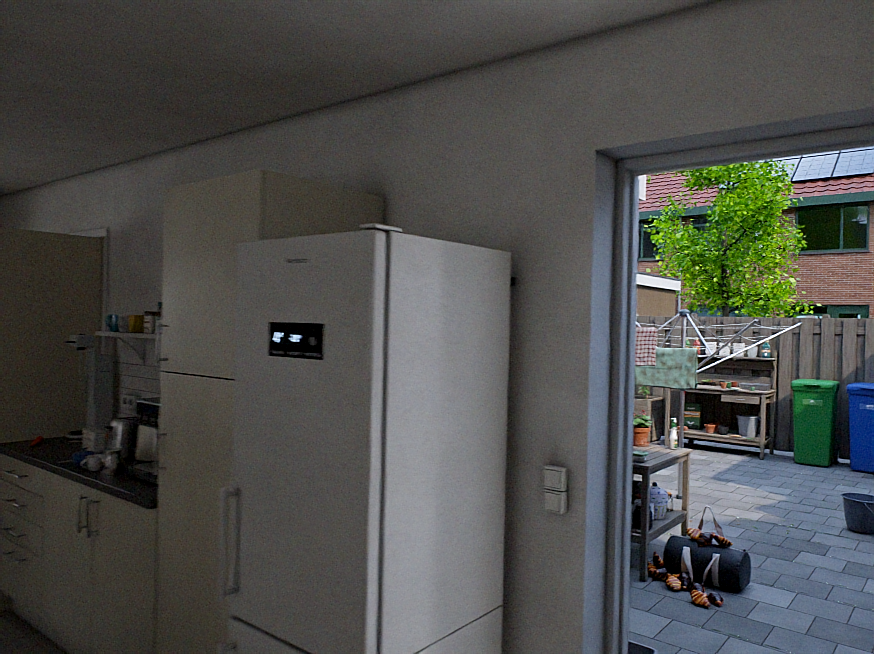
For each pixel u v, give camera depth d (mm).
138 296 3872
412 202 2562
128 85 2655
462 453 2031
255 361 2019
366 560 1724
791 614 3821
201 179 3474
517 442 2257
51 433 3934
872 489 6944
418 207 2543
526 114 2248
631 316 2232
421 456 1881
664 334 9791
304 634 1865
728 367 9168
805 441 8110
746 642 3464
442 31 2098
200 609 2383
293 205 2300
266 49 2270
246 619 2034
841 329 8376
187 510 2442
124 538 2734
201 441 2390
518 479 2253
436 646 1953
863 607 3943
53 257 3921
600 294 2143
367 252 1726
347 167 2789
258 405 2007
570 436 2133
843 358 8346
